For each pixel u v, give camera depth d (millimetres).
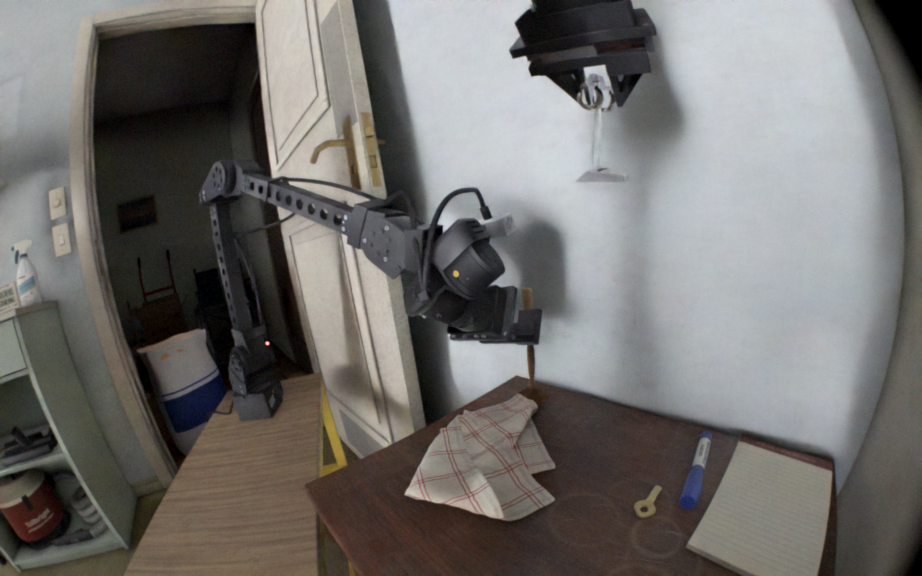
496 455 386
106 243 2502
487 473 359
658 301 376
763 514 159
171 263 2928
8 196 642
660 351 387
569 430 421
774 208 208
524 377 611
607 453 352
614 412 429
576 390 533
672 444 322
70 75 684
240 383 691
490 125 529
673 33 225
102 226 2451
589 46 151
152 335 2454
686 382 357
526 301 488
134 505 970
